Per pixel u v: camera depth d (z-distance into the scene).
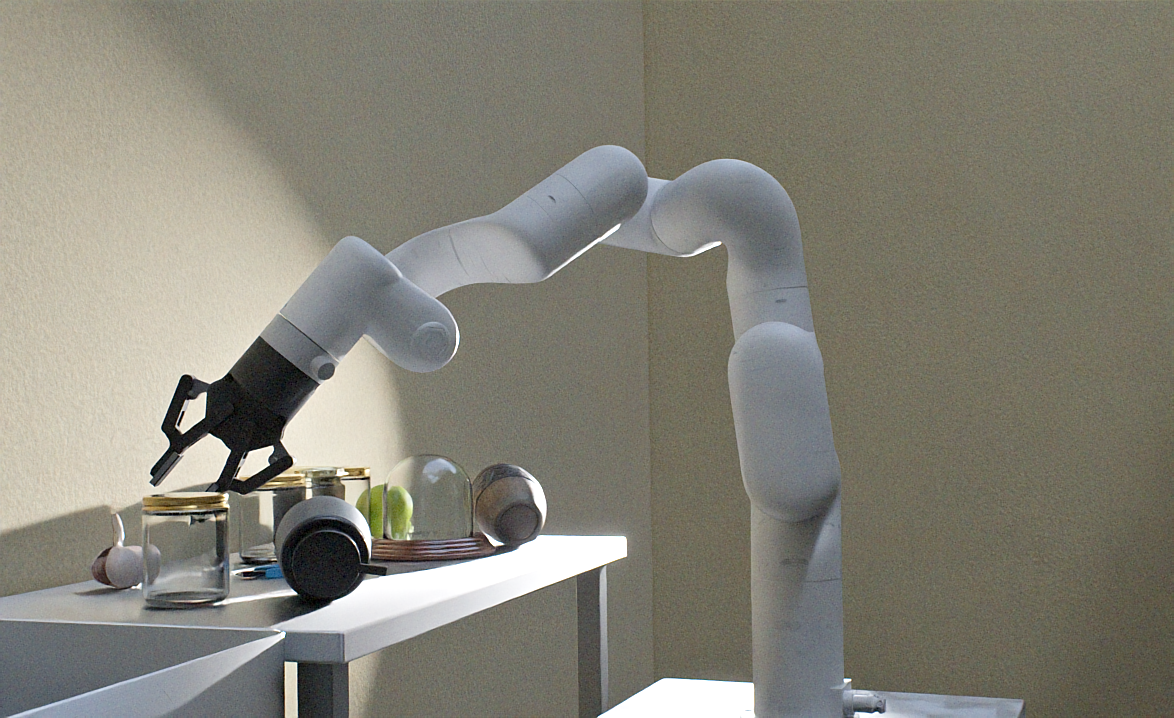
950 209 3.238
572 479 2.875
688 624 3.399
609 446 3.122
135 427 1.504
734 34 3.404
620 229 1.584
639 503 3.339
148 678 0.909
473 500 1.717
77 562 1.409
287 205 1.818
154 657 1.118
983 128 3.221
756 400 1.429
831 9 3.335
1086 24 3.159
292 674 1.800
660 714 1.576
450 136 2.325
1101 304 3.133
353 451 1.973
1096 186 3.143
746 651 3.354
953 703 1.612
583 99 3.006
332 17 1.946
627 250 3.295
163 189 1.562
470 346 2.383
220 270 1.666
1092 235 3.143
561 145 2.861
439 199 2.276
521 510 1.681
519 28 2.646
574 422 2.896
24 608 1.224
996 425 3.194
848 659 3.280
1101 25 3.150
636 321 3.353
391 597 1.261
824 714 1.482
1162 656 3.075
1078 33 3.164
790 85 3.359
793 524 1.512
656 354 3.442
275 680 1.057
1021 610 3.167
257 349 1.348
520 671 2.568
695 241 1.535
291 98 1.834
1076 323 3.148
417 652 2.155
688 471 3.409
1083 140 3.154
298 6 1.857
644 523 3.375
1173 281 3.089
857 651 3.275
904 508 3.251
